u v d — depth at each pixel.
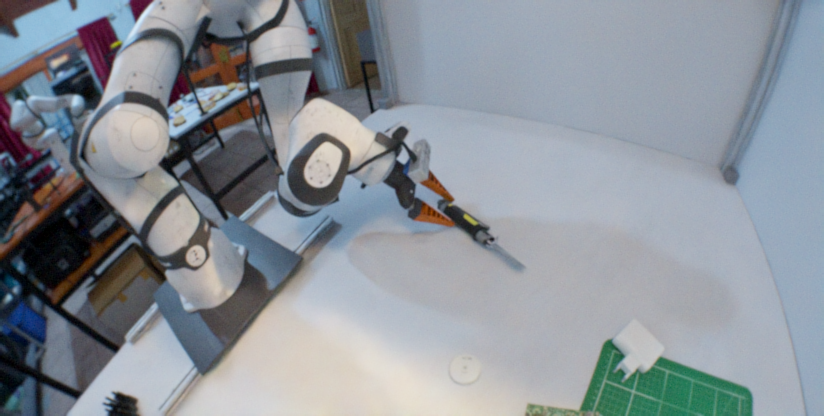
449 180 0.689
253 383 0.356
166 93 0.314
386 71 0.984
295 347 0.407
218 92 1.842
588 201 0.581
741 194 0.504
